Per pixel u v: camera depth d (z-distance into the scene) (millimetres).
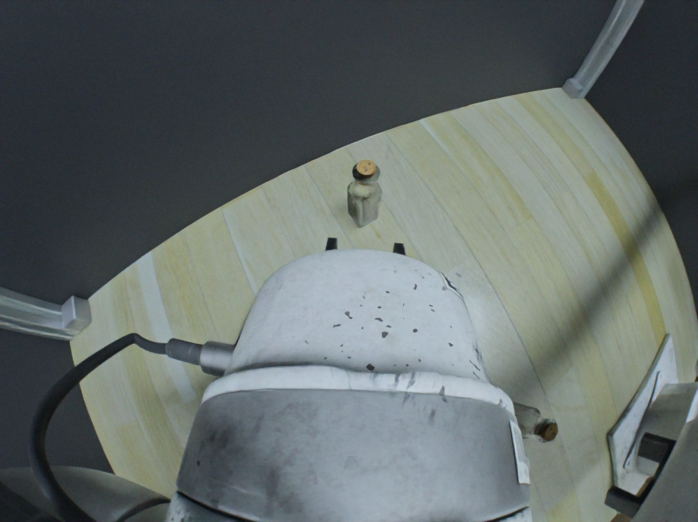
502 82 236
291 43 121
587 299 194
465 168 234
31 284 125
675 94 101
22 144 56
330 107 187
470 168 234
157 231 201
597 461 140
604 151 251
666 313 178
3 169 52
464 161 236
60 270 147
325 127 205
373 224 218
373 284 69
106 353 58
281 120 176
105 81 75
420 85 202
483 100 260
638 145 226
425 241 213
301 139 205
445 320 65
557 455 152
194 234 220
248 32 102
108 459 152
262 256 213
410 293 68
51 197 98
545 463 151
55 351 159
